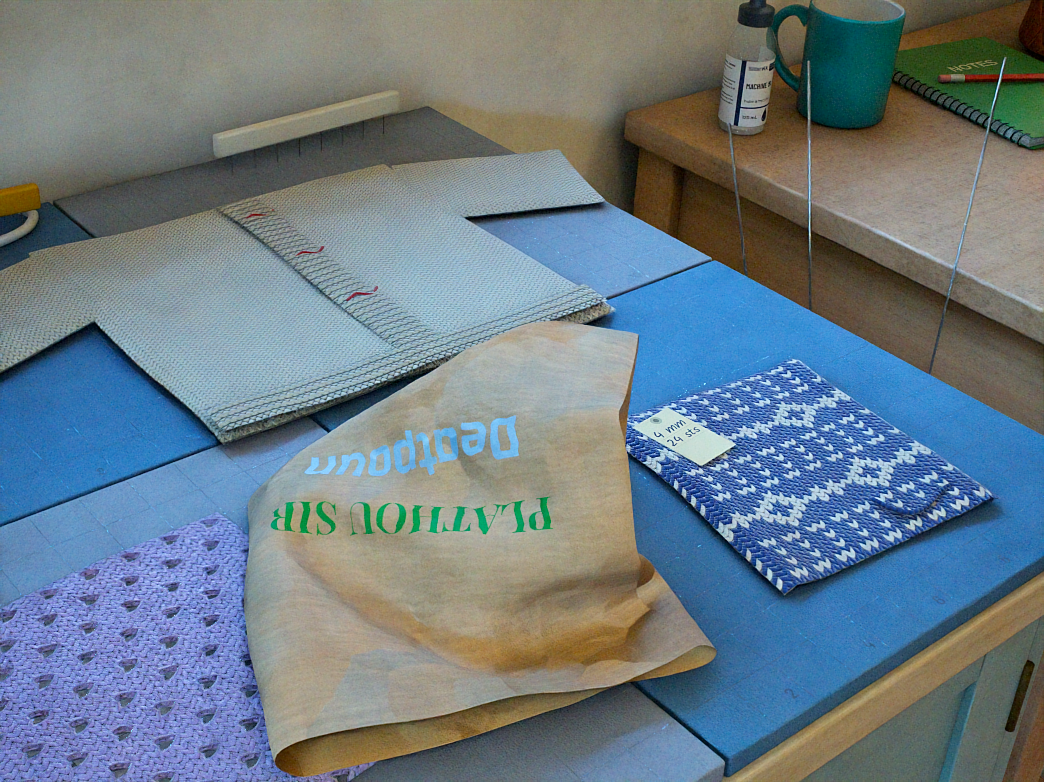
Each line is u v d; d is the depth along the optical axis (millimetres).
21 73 931
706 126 1261
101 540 675
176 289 852
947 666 672
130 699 592
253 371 783
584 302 857
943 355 1119
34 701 583
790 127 1268
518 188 995
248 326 822
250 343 807
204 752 565
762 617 652
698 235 1286
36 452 729
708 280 915
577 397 622
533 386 630
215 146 991
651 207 1303
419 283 871
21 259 895
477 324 830
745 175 1193
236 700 589
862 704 630
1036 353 1054
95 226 936
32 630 617
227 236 909
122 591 640
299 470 659
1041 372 1056
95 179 997
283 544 624
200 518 692
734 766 586
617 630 632
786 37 1400
